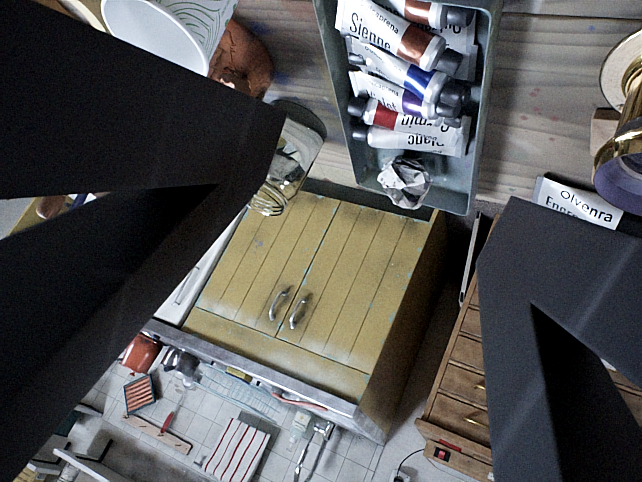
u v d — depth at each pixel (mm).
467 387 1808
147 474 2594
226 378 2698
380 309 2024
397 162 548
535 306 56
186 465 2552
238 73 494
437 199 594
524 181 534
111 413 2789
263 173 72
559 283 52
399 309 2025
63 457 2508
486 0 347
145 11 414
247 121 58
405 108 446
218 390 2680
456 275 2605
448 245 2457
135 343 2507
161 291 54
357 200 2351
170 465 2582
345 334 2017
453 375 1838
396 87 448
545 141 472
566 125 445
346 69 490
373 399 2025
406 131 481
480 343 1862
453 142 485
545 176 514
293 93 569
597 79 394
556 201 516
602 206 488
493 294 65
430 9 369
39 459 2692
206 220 58
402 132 493
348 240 2202
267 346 2084
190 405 2686
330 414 2317
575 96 415
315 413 2410
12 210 3734
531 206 64
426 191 564
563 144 466
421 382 2431
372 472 2310
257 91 518
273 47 516
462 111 460
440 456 1859
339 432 2423
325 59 499
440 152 509
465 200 587
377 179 619
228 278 2281
